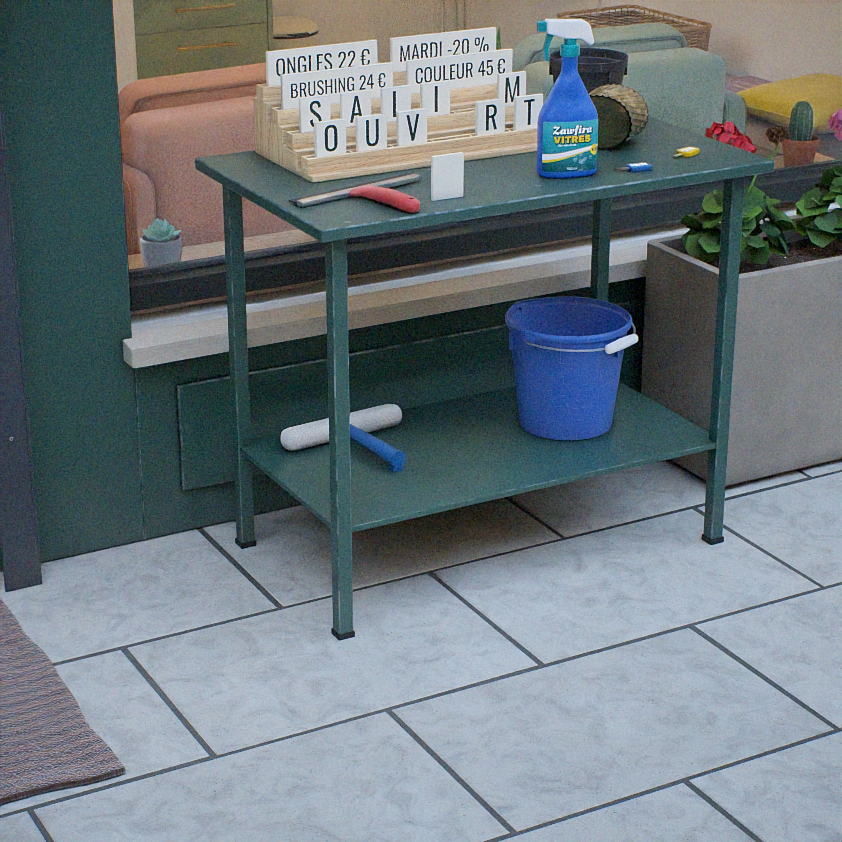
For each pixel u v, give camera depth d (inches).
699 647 134.38
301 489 138.49
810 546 148.98
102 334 142.60
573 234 166.42
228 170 135.58
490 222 164.08
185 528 151.47
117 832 113.90
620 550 148.41
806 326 156.27
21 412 137.91
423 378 157.00
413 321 155.19
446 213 126.19
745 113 185.86
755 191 158.24
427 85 138.05
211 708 126.84
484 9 278.05
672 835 113.55
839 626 137.11
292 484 139.30
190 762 121.01
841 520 153.30
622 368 166.48
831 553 147.84
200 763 120.80
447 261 164.05
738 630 136.63
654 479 160.68
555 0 261.37
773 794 117.44
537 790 117.85
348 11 278.99
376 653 133.61
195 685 129.61
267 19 253.74
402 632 136.39
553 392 144.82
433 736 123.65
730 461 157.20
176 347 143.85
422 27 285.55
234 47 252.71
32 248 137.80
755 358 154.80
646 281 161.26
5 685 129.21
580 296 162.29
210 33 250.48
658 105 181.35
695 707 126.89
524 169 135.65
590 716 125.87
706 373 156.11
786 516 154.02
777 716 125.82
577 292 162.00
